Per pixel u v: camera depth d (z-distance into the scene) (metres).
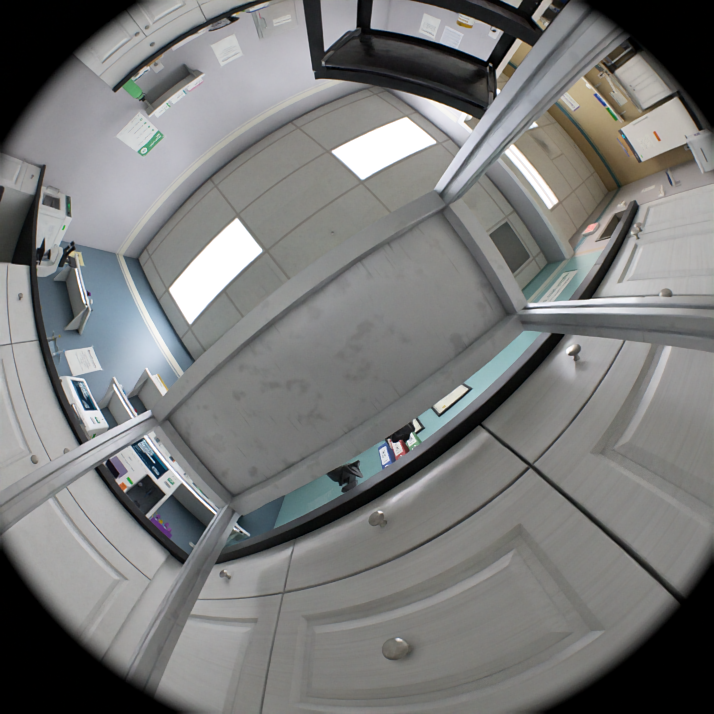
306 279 0.355
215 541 0.298
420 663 0.069
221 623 0.182
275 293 0.355
